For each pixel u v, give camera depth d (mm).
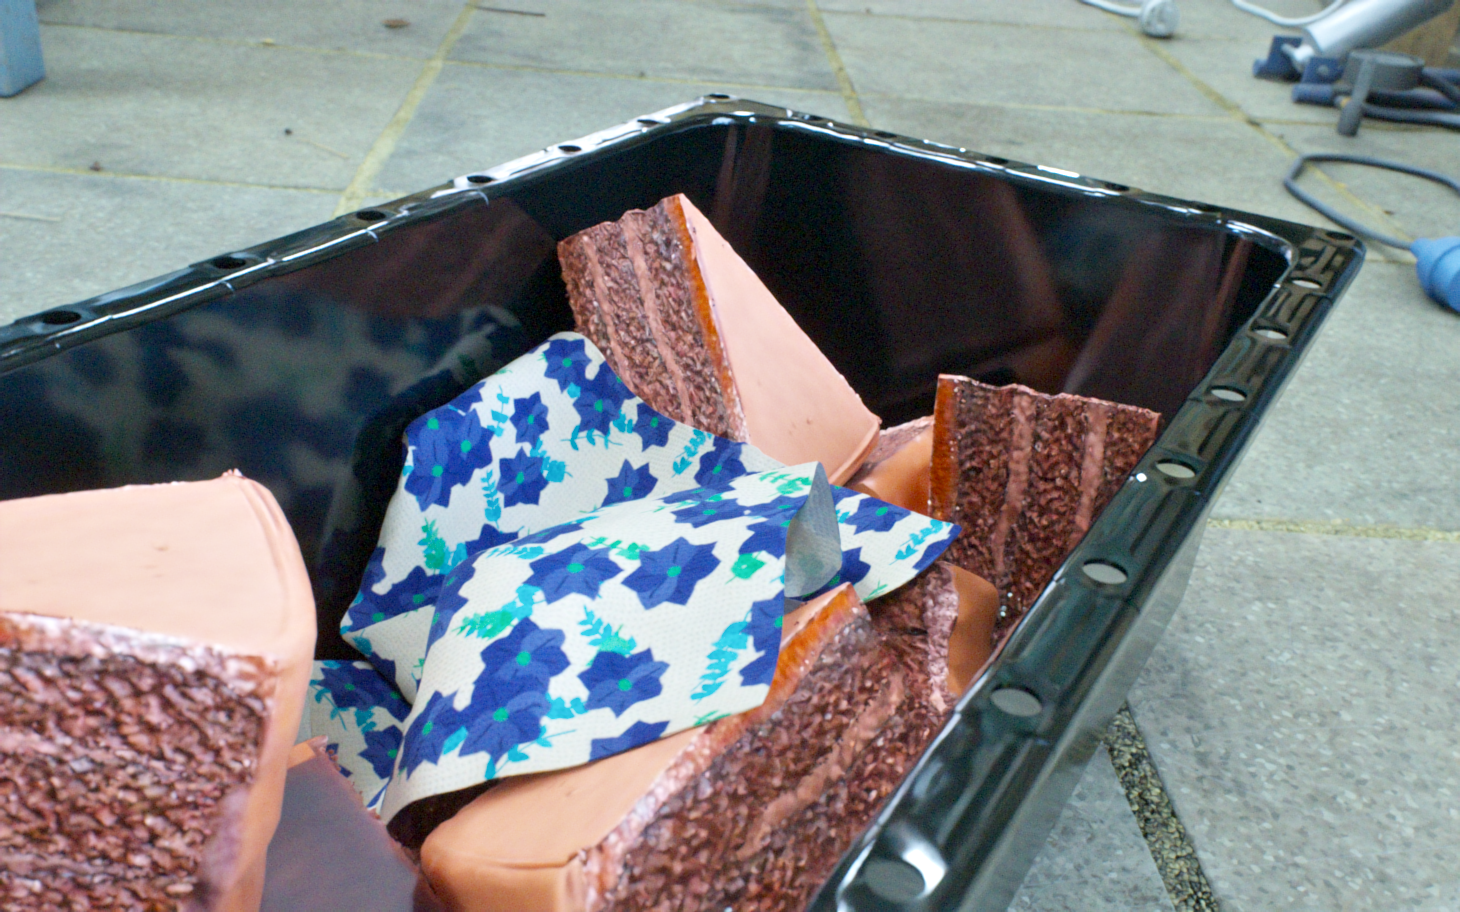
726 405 450
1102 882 417
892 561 388
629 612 322
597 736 295
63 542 261
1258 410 358
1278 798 456
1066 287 526
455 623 332
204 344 372
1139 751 471
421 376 454
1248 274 488
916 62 1357
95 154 912
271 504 290
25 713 248
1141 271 510
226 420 387
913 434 510
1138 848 431
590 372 489
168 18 1243
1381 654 533
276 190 884
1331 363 777
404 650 433
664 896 260
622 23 1397
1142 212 504
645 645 314
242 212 845
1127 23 1604
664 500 368
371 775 420
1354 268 464
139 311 354
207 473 387
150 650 243
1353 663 526
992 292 541
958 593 378
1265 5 1763
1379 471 666
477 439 460
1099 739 430
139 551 264
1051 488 434
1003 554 461
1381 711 502
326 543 439
